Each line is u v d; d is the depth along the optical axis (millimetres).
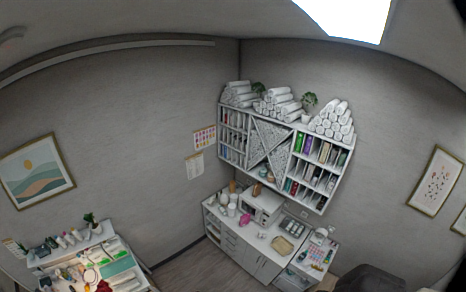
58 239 675
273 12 549
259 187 1594
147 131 1180
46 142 637
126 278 938
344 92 949
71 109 731
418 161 571
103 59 775
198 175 1735
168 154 1386
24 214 511
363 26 324
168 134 1321
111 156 1028
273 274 1304
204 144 1643
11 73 320
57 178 735
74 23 347
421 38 175
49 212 702
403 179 688
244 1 457
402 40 300
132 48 878
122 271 1012
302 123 1103
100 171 990
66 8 216
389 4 126
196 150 1597
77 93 730
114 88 899
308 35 884
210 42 1244
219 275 1758
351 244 1116
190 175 1653
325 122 879
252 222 1650
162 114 1222
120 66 872
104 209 1077
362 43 646
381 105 754
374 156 876
